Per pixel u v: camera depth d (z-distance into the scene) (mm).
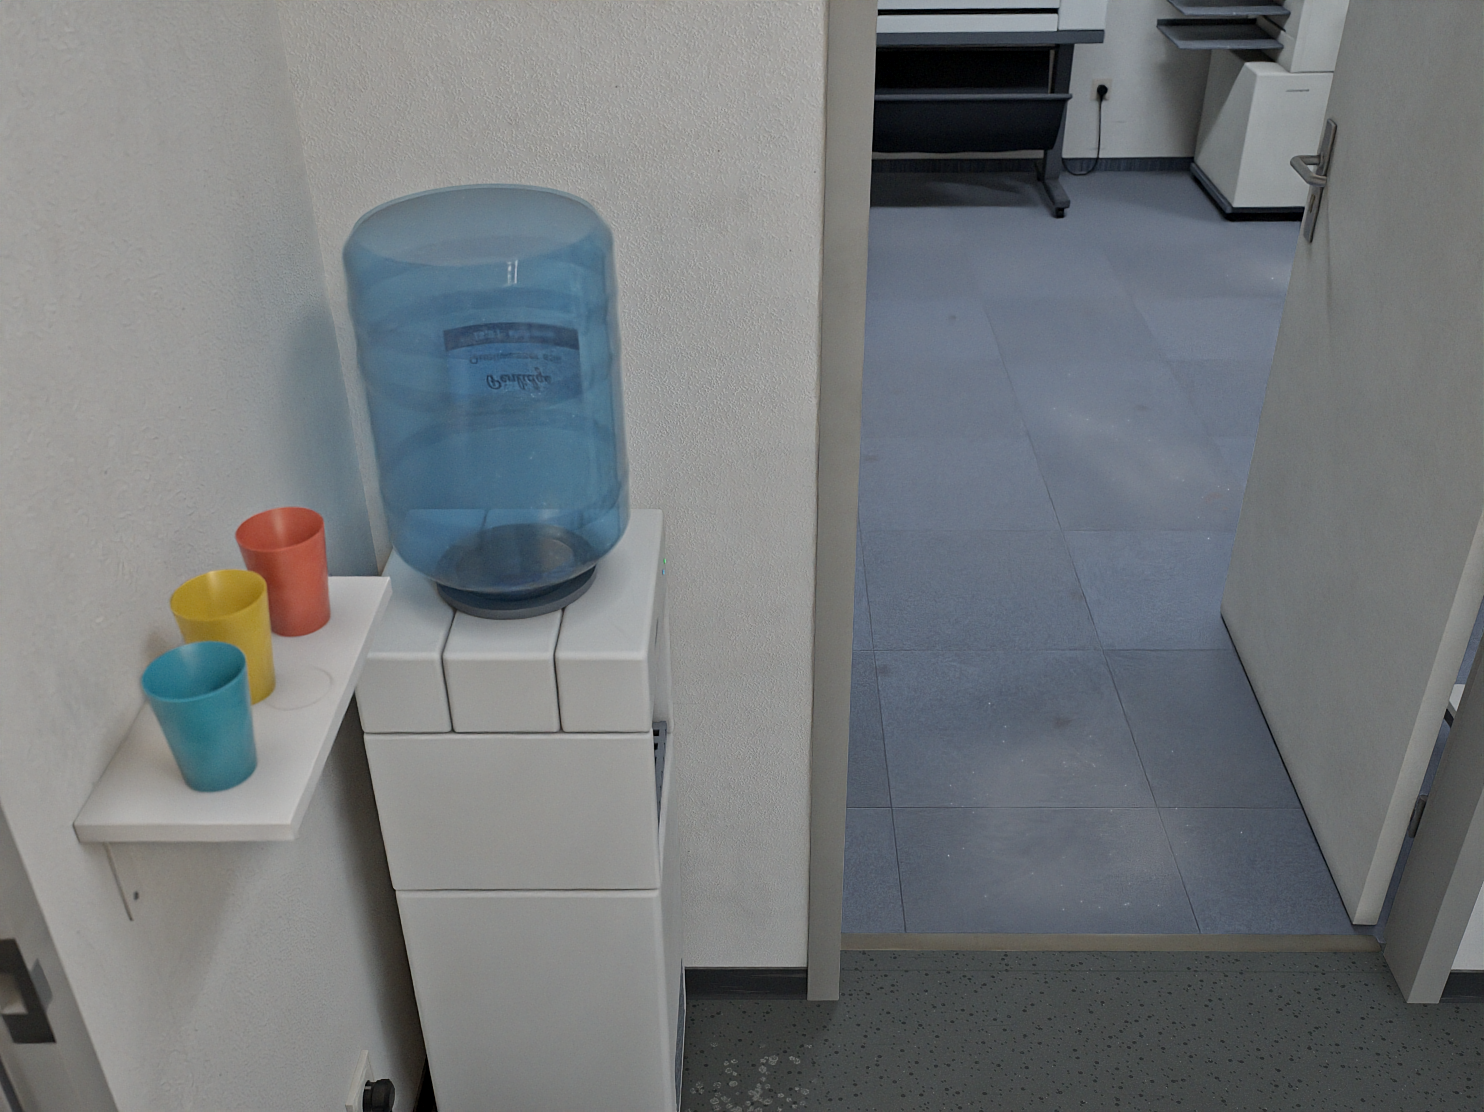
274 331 1475
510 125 1554
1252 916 2442
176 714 1020
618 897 1692
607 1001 1790
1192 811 2663
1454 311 2073
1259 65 5163
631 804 1612
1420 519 2173
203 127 1292
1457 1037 2231
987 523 3548
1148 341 4477
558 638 1530
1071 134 5860
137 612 1152
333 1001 1674
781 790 2070
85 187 1068
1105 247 5185
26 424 981
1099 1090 2150
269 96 1465
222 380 1334
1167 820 2643
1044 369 4308
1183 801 2686
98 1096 1062
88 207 1073
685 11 1489
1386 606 2294
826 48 1508
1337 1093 2145
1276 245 5186
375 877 1854
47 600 1009
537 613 1556
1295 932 2412
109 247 1106
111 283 1109
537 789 1601
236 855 1367
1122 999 2294
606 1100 1895
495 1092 1887
